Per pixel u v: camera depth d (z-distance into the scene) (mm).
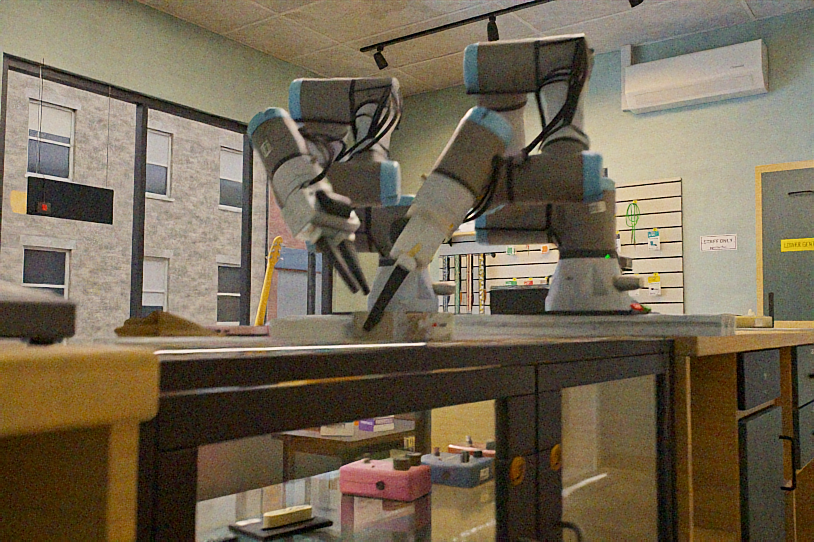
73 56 4126
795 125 4540
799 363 2238
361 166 1027
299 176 919
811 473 2717
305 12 4631
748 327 2659
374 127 1078
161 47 4598
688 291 4852
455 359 747
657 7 4532
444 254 5953
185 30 4751
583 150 933
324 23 4798
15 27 3871
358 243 1315
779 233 4465
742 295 4659
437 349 721
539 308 1765
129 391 404
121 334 810
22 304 421
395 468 1123
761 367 1786
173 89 4659
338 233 916
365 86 1168
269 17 4699
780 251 4449
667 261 4919
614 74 5236
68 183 3988
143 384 411
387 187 1017
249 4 4519
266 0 4462
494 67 1044
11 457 477
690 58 4743
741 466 1628
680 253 4873
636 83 4932
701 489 1662
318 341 1346
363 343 1450
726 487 1632
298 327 904
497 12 4585
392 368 662
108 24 4308
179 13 4655
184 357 485
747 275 4649
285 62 5473
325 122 1181
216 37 4954
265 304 4632
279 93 5411
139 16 4479
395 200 1030
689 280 4852
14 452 476
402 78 5860
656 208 4982
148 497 456
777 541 1860
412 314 956
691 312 4833
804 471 2731
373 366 640
